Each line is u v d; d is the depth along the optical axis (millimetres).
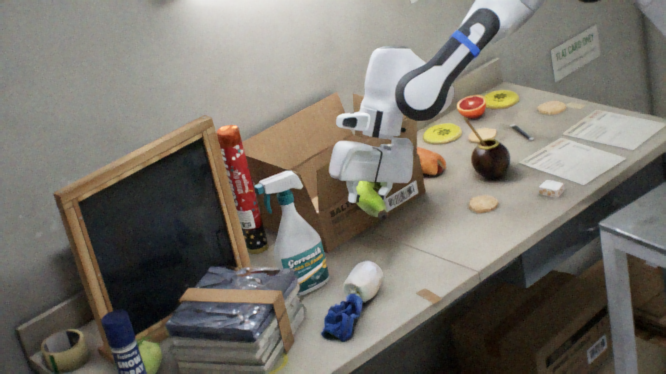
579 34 3675
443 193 2981
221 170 2679
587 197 2836
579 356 3320
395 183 2932
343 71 3124
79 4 2615
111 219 2556
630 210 2736
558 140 3095
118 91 2723
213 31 2849
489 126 3248
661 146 2983
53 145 2649
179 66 2811
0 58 2526
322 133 3067
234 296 2516
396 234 2855
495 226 2798
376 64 2586
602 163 2947
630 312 2804
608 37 3772
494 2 2496
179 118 2841
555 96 3328
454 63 2480
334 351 2496
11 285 2655
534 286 3441
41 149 2633
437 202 2948
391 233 2863
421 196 2989
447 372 3516
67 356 2601
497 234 2766
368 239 2860
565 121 3186
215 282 2587
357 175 2600
